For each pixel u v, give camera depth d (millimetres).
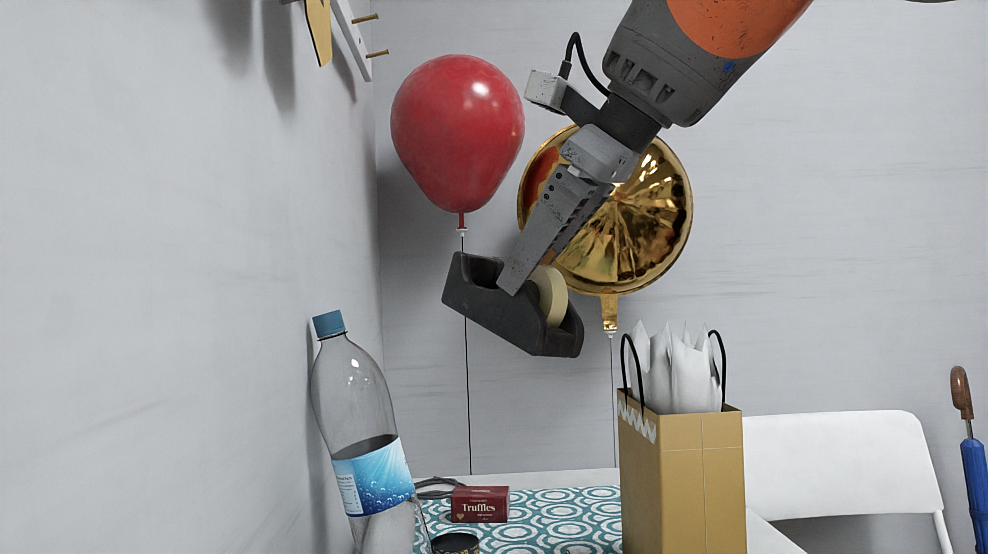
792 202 1650
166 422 411
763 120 1646
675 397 718
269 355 638
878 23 1663
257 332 603
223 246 523
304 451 765
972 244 1677
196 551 449
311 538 784
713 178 1639
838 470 1470
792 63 1651
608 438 1624
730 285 1641
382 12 1594
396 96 1351
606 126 567
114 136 360
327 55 742
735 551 709
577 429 1620
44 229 296
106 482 339
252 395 582
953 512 1673
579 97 582
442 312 1601
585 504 1102
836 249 1657
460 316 1604
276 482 646
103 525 335
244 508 550
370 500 770
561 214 549
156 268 405
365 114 1427
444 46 1602
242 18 593
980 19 1678
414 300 1597
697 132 1637
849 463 1476
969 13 1677
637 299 1628
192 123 470
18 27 283
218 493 493
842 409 1657
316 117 904
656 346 740
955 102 1674
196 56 482
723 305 1640
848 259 1658
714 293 1639
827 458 1479
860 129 1660
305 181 822
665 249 1377
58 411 301
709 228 1638
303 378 773
